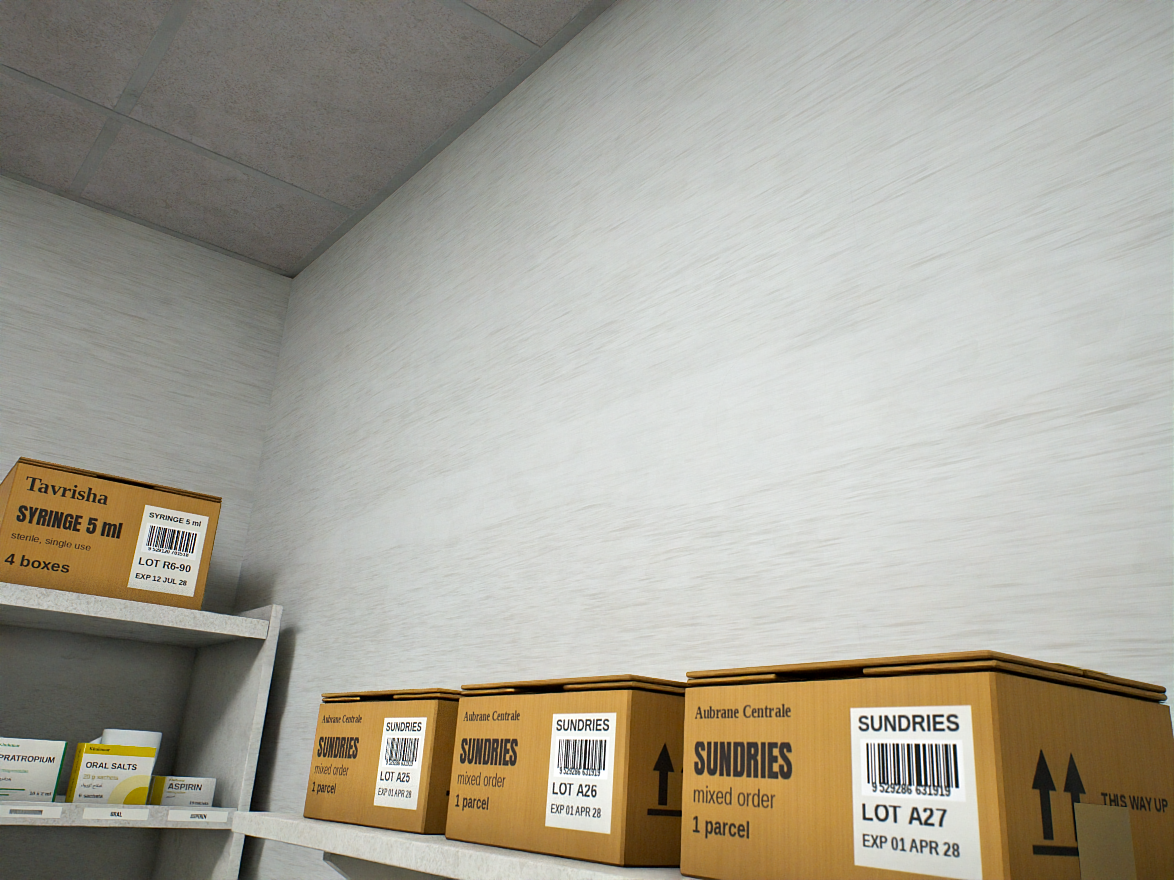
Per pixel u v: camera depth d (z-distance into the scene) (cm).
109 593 153.2
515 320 133.9
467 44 144.2
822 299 90.1
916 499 76.9
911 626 74.4
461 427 138.4
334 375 182.1
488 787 76.8
